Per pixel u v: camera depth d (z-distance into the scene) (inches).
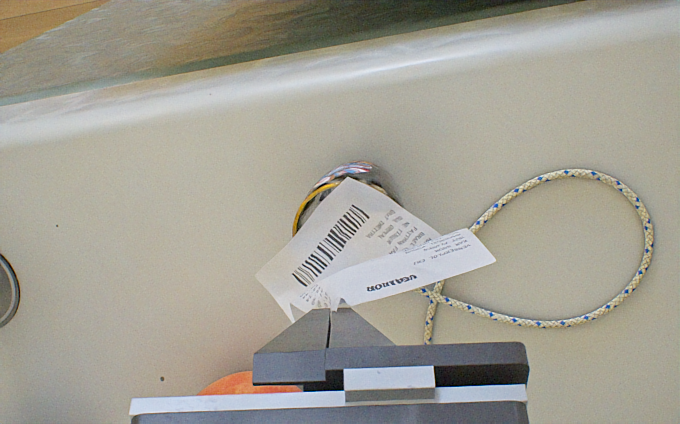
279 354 10.04
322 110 18.17
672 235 18.24
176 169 18.98
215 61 21.74
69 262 20.05
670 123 17.46
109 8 37.72
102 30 31.31
